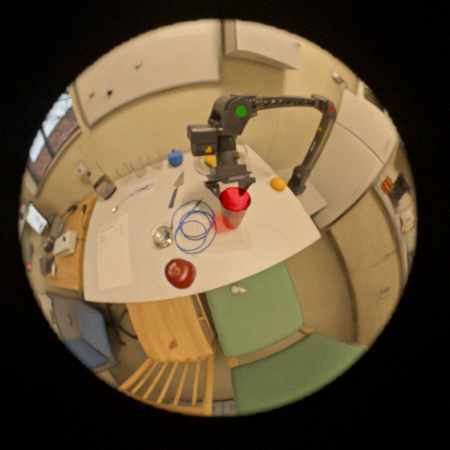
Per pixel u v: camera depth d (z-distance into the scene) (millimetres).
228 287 492
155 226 388
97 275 279
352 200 576
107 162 462
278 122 589
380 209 305
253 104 161
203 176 508
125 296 257
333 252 945
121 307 732
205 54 161
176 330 394
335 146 565
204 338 377
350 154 453
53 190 262
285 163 971
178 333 386
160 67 171
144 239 363
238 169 264
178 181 498
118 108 262
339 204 732
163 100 341
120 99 223
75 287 219
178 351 323
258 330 370
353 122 264
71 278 236
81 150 291
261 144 738
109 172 518
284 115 539
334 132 500
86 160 359
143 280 292
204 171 508
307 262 940
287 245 336
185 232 373
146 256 332
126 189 506
